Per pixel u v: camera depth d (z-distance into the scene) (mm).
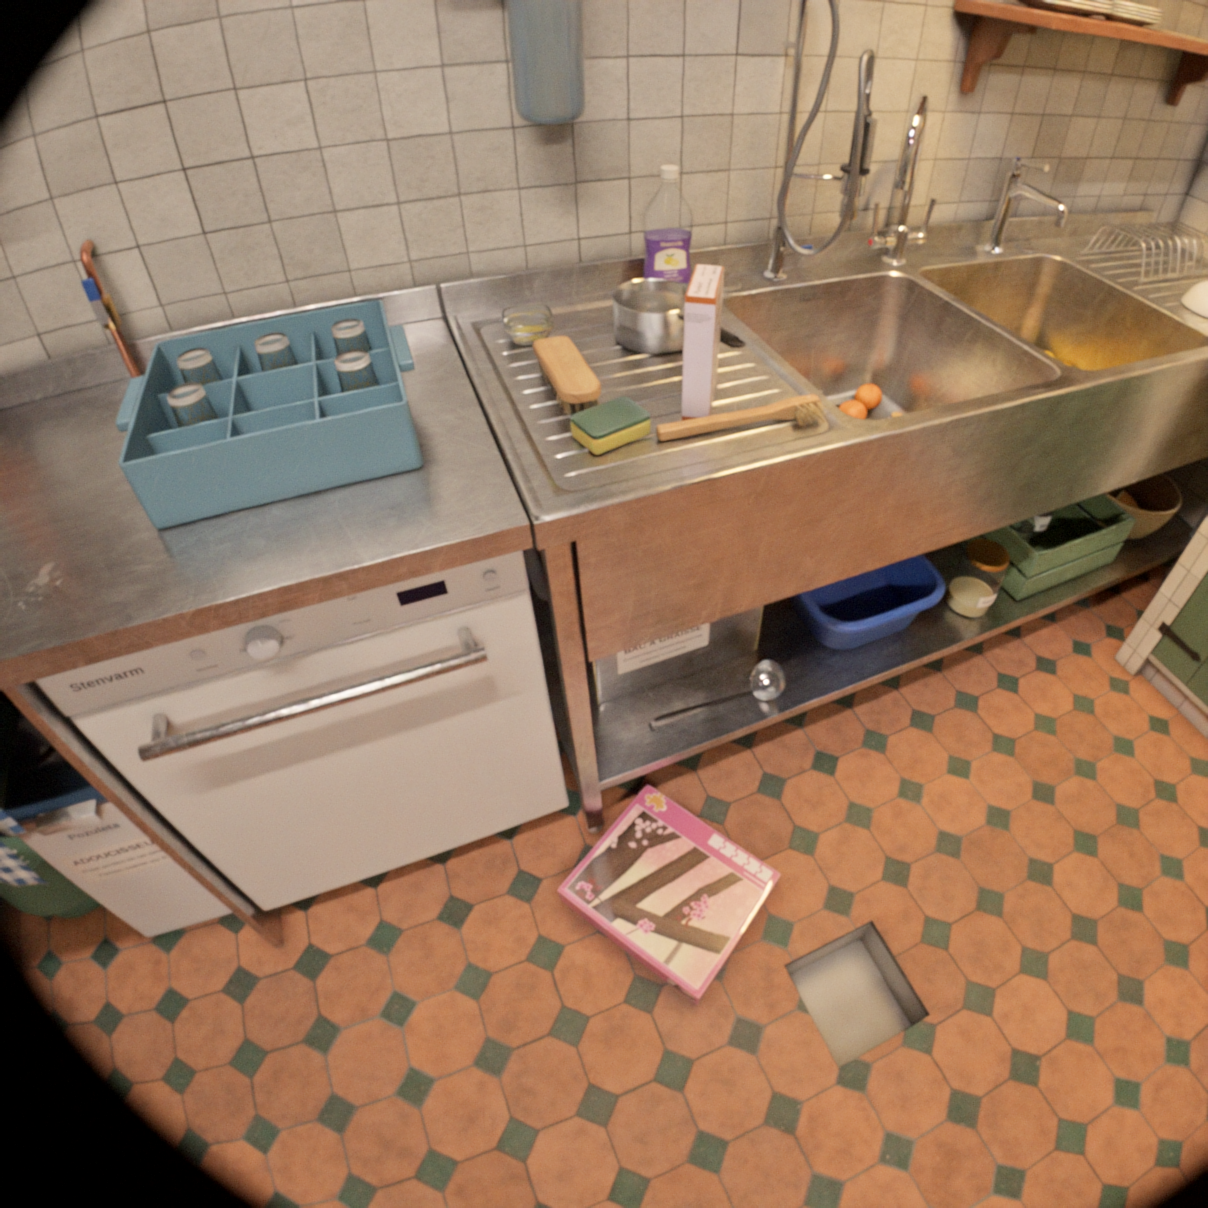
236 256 1036
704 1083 1118
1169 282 1580
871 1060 1151
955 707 1729
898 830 1484
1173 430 1398
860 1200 985
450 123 1055
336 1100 1049
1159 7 1434
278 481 818
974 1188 992
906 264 1521
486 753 1157
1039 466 1249
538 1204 965
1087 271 1578
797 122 1294
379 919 1291
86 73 784
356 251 1115
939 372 1459
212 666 808
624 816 1432
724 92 1203
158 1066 1034
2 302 903
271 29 869
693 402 989
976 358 1358
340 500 842
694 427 976
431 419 982
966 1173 1011
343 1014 1156
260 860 1085
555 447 955
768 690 1500
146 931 1190
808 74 1241
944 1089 1114
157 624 692
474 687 1040
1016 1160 1022
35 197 846
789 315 1439
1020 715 1716
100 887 1063
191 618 706
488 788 1224
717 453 961
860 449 998
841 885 1391
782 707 1473
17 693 679
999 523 1316
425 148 1063
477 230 1180
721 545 1011
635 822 1423
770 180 1350
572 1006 1201
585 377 1006
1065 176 1653
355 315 1041
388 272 1159
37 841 939
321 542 786
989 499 1246
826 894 1376
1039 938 1313
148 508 763
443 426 970
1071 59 1441
